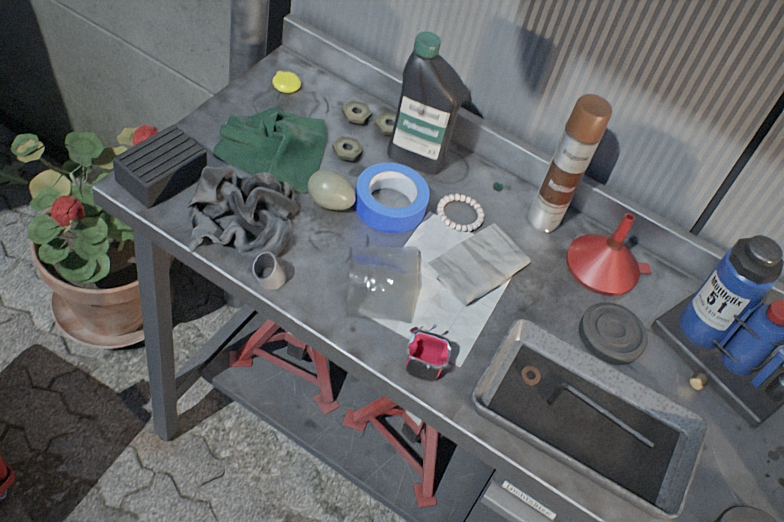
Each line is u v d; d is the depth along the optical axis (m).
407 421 1.773
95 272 1.818
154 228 1.256
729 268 1.151
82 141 1.871
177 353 2.099
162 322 1.583
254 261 1.211
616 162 1.371
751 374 1.234
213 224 1.242
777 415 1.222
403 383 1.155
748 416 1.196
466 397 1.157
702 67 1.192
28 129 2.497
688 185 1.321
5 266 2.178
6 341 2.043
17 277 2.163
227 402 2.037
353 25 1.501
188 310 2.185
